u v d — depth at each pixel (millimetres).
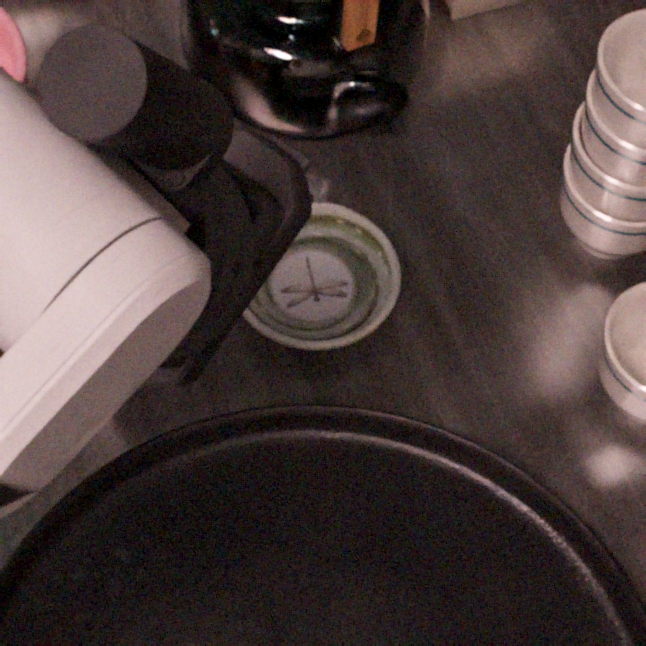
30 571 814
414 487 853
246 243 604
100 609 809
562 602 825
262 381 886
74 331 467
